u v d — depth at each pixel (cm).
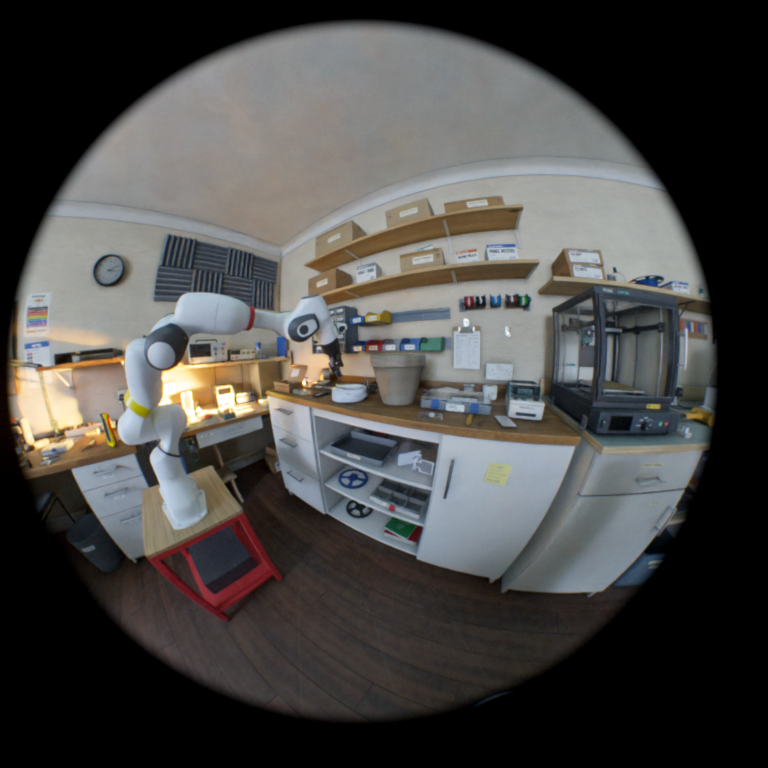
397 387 70.3
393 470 71.5
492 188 62.0
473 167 59.8
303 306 53.3
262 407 122.7
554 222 47.9
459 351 92.1
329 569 61.7
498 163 49.9
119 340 59.8
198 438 76.6
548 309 62.9
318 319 57.1
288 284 171.7
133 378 24.4
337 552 73.3
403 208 79.5
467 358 90.0
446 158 59.0
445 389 90.8
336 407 74.1
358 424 72.3
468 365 90.1
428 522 56.4
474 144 43.2
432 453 82.1
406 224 79.5
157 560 15.5
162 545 19.4
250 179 67.8
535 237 57.7
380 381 74.2
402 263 86.6
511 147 35.4
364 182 87.5
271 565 48.8
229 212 92.3
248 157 50.3
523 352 74.1
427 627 27.7
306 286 156.1
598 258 30.1
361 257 119.4
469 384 84.8
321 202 106.1
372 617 35.6
